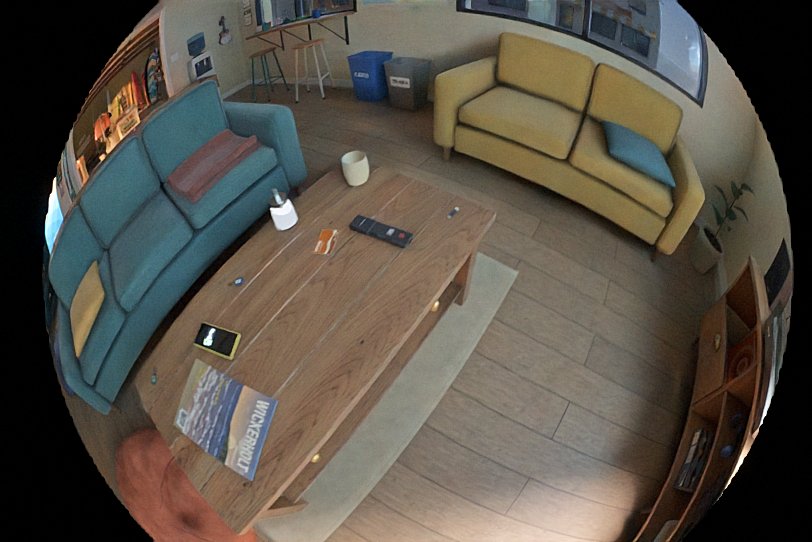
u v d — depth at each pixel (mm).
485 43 1702
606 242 1401
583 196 1337
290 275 750
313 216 875
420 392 1004
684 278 1252
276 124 1140
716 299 1146
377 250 792
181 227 947
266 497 424
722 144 956
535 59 1308
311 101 2535
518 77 1469
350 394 577
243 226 1277
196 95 1003
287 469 471
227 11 2147
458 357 1077
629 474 724
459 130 1509
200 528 426
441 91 1358
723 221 979
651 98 1011
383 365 626
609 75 1101
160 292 953
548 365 1045
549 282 1262
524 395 984
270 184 1309
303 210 893
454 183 1651
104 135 2691
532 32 1433
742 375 428
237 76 3207
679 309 1138
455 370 1049
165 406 508
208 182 1032
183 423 488
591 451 823
